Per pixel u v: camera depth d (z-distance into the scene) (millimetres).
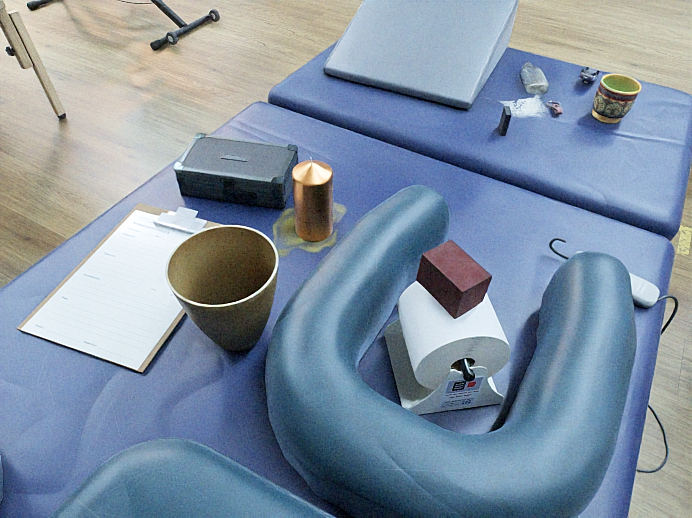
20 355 774
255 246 757
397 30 1386
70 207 1710
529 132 1218
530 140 1196
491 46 1323
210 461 542
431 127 1224
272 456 678
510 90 1346
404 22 1396
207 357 779
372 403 581
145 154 1918
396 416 571
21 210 1693
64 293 850
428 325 655
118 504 507
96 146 1944
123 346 781
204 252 758
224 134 1183
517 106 1293
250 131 1193
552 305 750
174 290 661
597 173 1117
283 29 2680
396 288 777
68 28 2622
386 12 1423
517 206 1037
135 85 2256
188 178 996
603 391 600
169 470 528
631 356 652
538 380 631
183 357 778
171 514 502
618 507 652
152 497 512
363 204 1030
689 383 1319
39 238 1609
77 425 701
